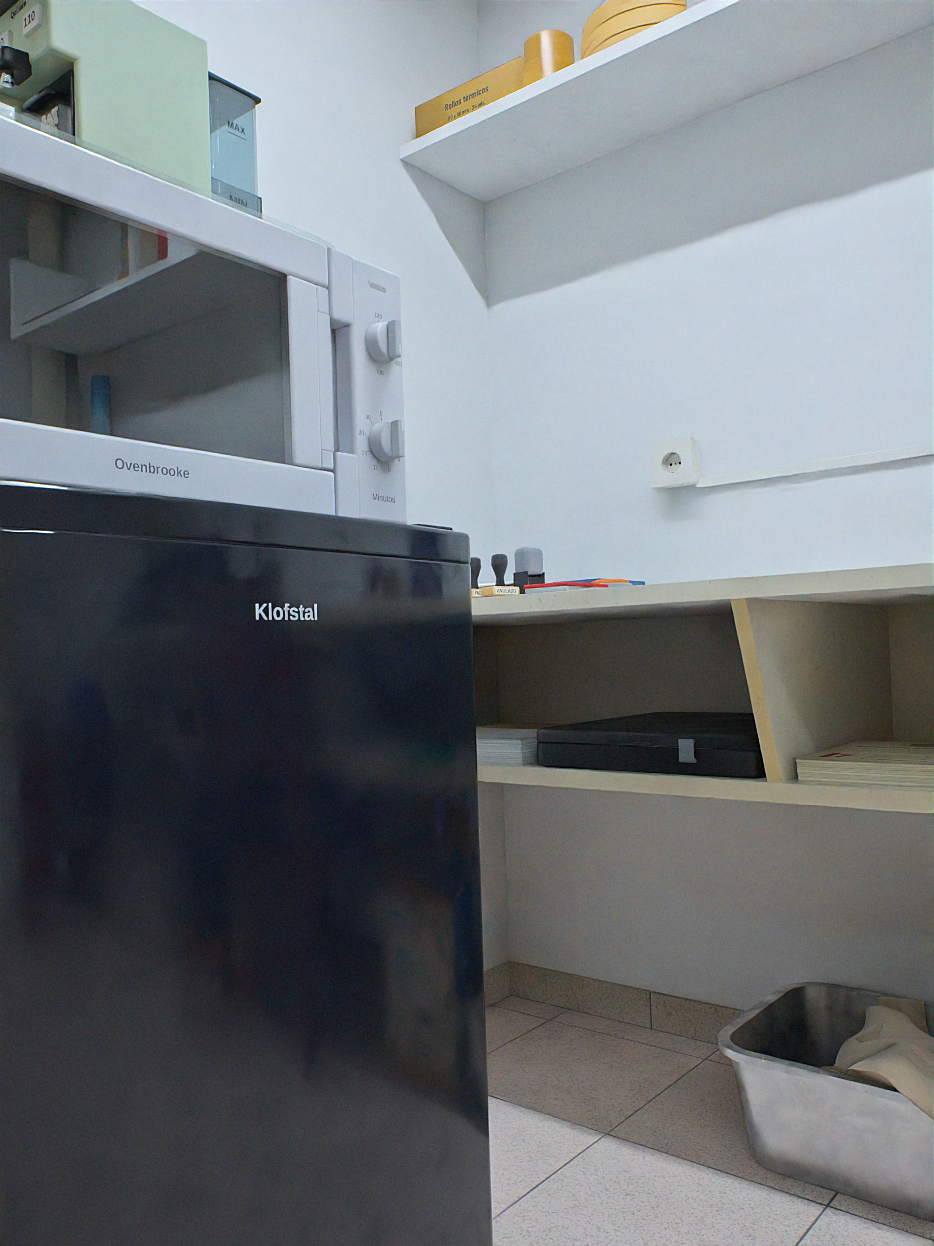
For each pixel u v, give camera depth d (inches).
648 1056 69.98
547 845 81.22
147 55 36.75
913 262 63.14
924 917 62.91
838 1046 62.94
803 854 67.81
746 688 70.13
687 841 73.29
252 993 28.32
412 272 77.63
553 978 80.39
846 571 43.78
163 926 26.29
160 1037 26.10
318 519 30.97
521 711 82.58
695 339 72.69
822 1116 51.73
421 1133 33.72
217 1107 27.30
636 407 75.81
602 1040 73.10
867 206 64.92
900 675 63.57
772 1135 53.68
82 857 24.75
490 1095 64.70
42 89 35.40
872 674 61.10
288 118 68.30
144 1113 25.68
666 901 74.40
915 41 63.00
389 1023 32.64
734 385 70.80
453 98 75.86
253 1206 28.07
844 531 65.95
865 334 65.04
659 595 49.61
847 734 57.20
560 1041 73.18
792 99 68.04
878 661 62.11
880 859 64.60
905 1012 59.30
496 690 83.85
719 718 63.09
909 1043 53.45
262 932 28.67
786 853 68.56
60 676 24.52
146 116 36.61
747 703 70.09
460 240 82.44
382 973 32.46
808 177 67.36
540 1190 53.09
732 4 59.68
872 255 64.73
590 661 78.30
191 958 26.87
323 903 30.52
